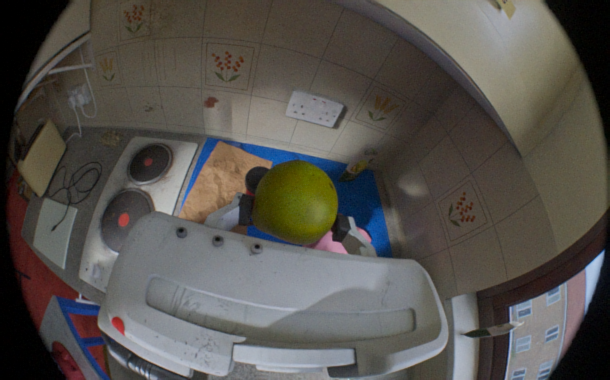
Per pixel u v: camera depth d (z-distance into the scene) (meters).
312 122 0.510
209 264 0.075
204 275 0.070
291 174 0.123
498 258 0.247
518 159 0.222
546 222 0.138
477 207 0.333
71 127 0.314
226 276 0.074
